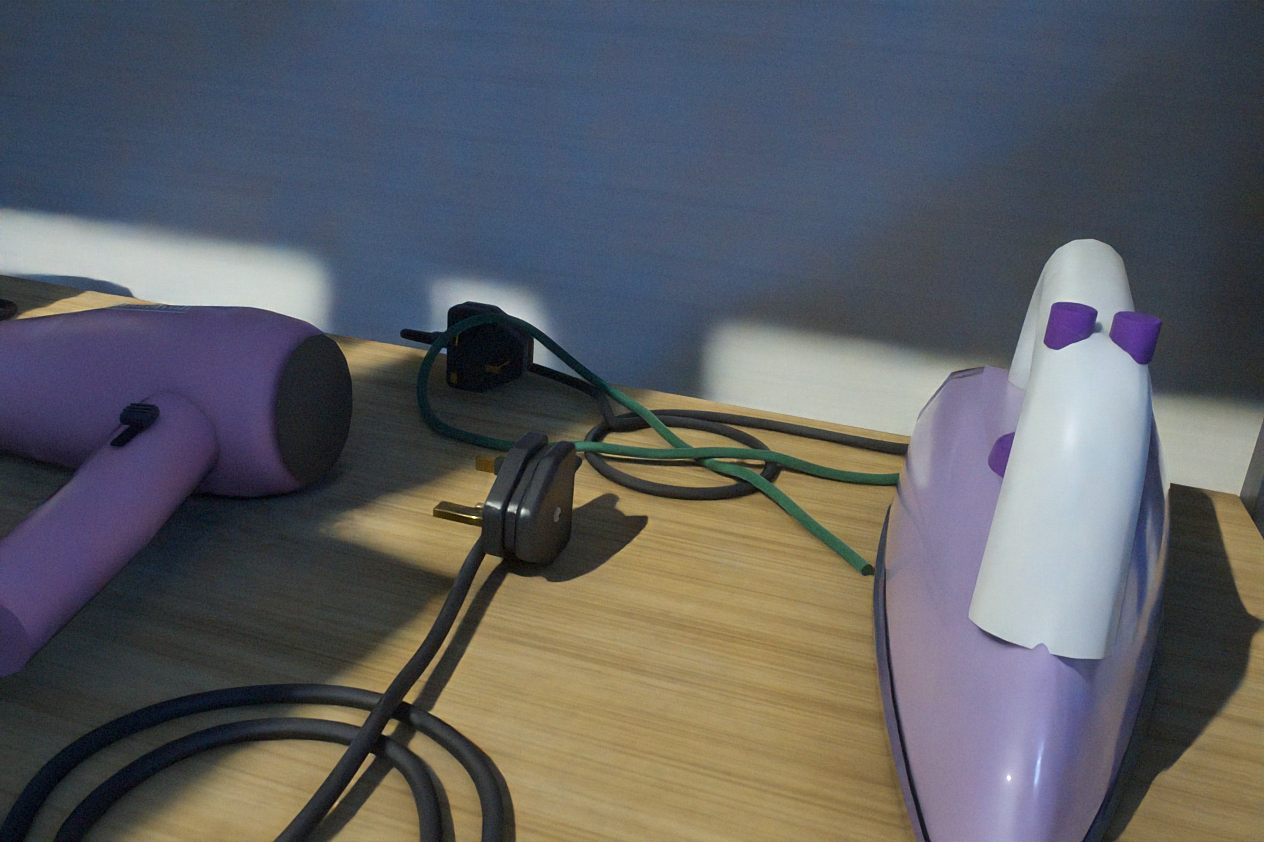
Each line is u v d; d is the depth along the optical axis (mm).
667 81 624
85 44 733
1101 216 579
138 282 785
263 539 421
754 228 637
